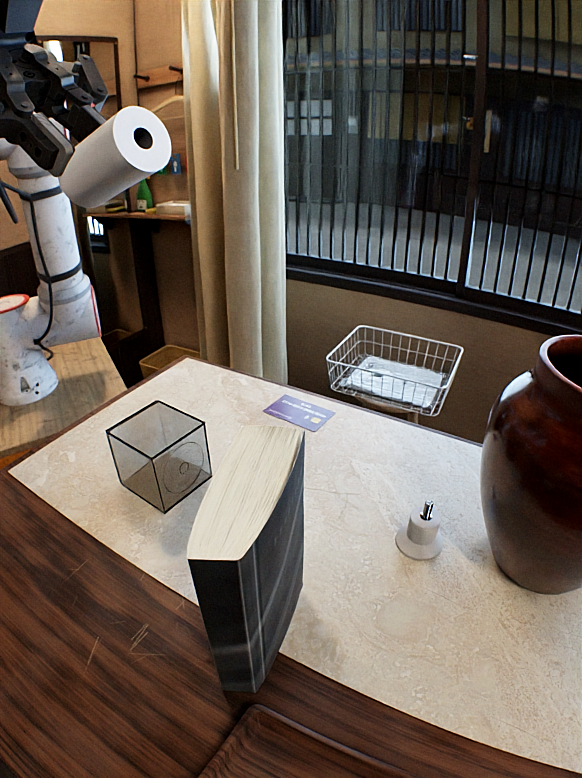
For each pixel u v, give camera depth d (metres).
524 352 1.497
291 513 0.288
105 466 0.539
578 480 0.272
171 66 1.564
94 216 1.840
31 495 0.493
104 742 0.268
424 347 1.705
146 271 2.235
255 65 1.008
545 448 0.291
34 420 0.875
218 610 0.241
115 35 1.582
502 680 0.304
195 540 0.224
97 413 0.639
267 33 1.041
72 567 0.409
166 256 2.196
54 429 0.848
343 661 0.332
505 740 0.261
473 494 0.489
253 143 1.117
